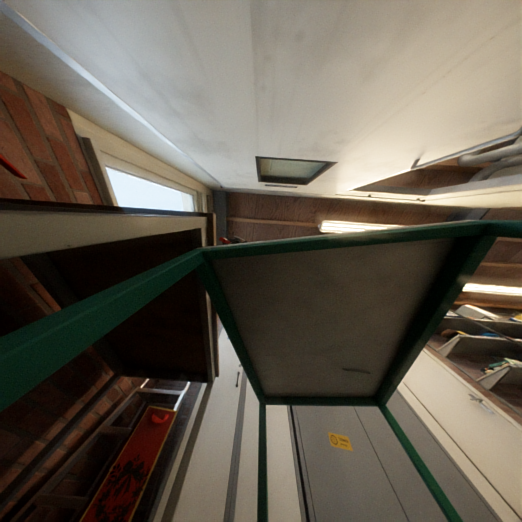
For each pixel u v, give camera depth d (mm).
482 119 366
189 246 403
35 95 436
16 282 449
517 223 162
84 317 76
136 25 229
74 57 286
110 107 485
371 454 764
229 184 1336
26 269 465
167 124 483
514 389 1457
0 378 51
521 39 213
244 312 319
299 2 192
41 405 547
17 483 445
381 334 335
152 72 305
